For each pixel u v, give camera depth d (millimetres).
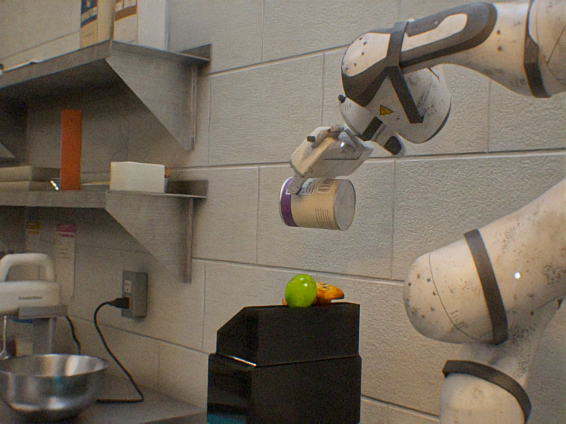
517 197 1210
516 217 909
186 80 1909
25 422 1659
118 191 1699
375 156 1444
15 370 1782
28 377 1604
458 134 1300
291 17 1640
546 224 864
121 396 1927
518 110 1213
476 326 914
